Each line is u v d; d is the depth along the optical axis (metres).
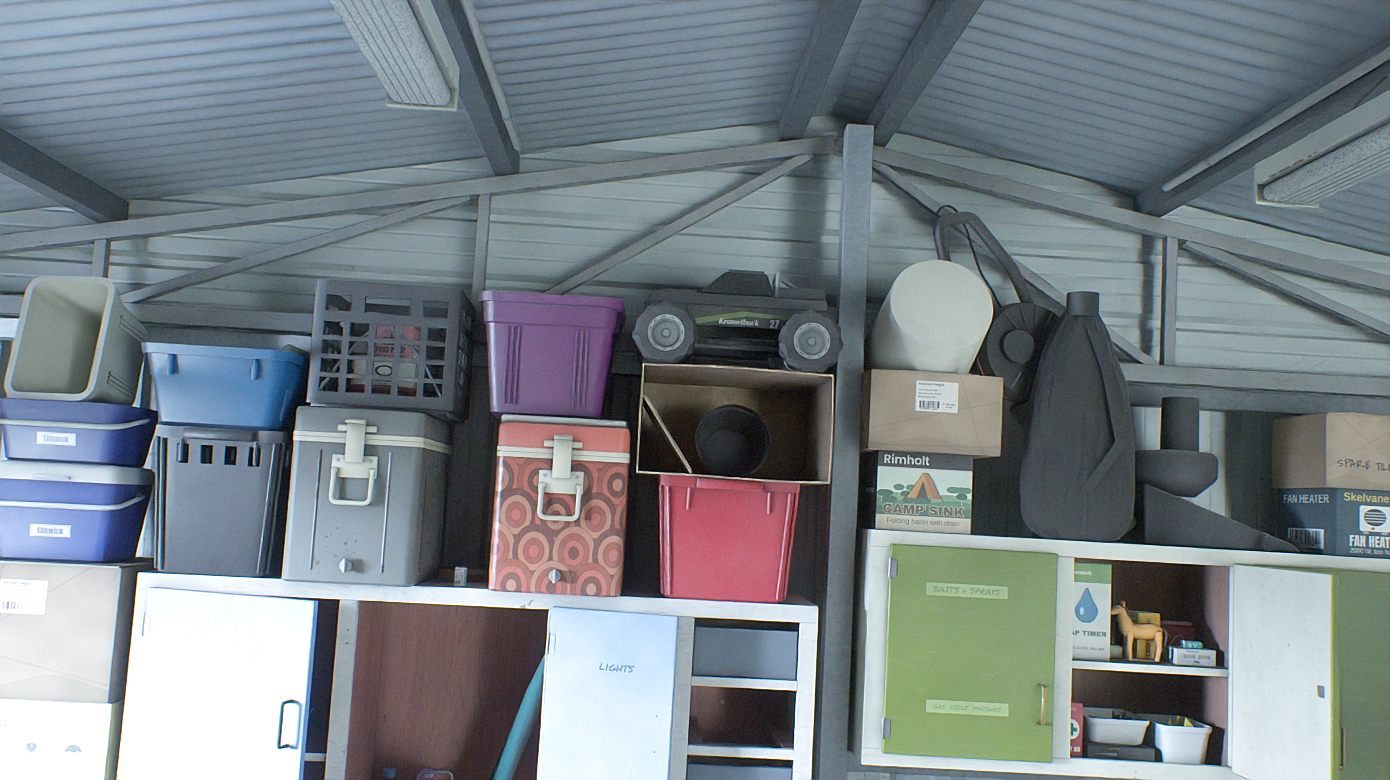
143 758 2.793
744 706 3.278
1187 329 3.528
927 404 3.028
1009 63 2.893
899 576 2.972
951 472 3.070
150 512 3.341
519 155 3.496
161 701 2.795
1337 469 3.078
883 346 3.087
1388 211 3.221
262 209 3.315
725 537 2.917
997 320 3.184
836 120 3.518
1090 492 3.026
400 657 3.251
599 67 2.915
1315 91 2.509
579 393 2.968
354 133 3.123
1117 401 3.038
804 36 2.878
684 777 2.870
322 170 3.408
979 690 2.957
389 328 3.082
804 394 3.338
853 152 3.203
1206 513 3.121
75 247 3.397
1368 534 3.069
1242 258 3.453
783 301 3.033
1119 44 2.667
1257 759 2.852
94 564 2.870
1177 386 3.492
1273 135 2.733
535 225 3.459
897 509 3.057
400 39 1.943
